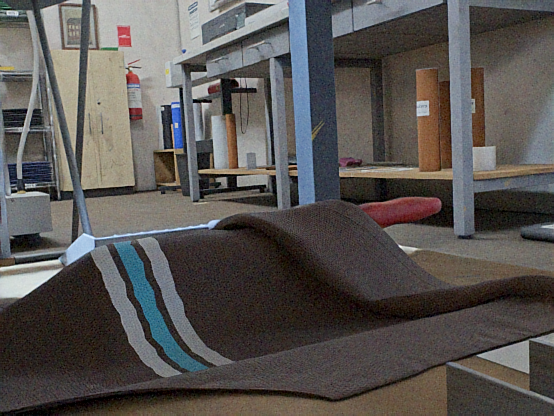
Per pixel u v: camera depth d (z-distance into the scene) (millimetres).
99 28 5323
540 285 384
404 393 265
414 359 299
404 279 461
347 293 421
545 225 1891
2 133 2421
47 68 1756
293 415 250
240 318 413
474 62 2695
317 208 463
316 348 322
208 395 275
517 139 2540
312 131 874
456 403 227
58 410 268
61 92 4821
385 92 3234
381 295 433
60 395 322
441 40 2667
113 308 385
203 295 412
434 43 2741
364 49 2799
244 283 425
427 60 2943
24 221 2349
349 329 406
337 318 426
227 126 3761
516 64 2507
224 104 4270
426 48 2941
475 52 2685
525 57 2466
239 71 3335
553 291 380
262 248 434
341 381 276
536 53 2421
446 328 343
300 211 458
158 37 5569
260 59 2991
